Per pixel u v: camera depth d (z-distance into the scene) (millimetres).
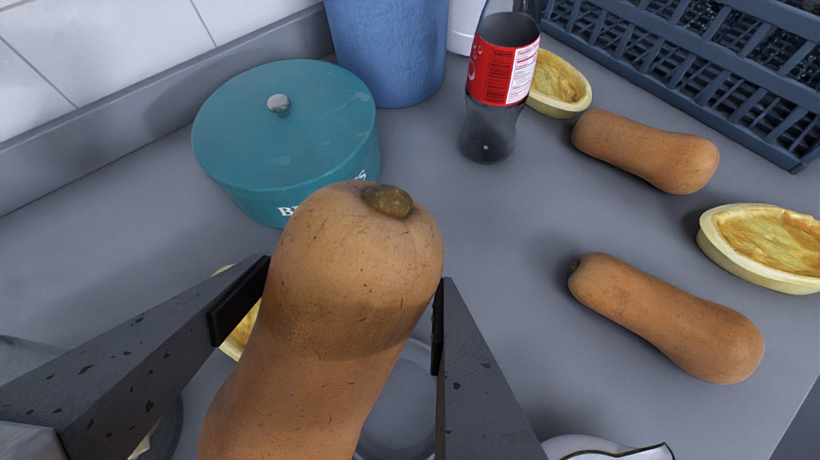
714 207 353
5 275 330
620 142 343
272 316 94
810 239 314
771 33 478
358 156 307
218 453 112
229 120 321
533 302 309
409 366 281
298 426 103
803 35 307
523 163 385
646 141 334
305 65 359
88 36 322
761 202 355
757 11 321
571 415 265
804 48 312
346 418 108
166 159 396
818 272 298
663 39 391
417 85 409
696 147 317
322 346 90
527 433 63
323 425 105
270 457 108
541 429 261
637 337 292
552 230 343
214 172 293
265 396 101
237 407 108
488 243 338
